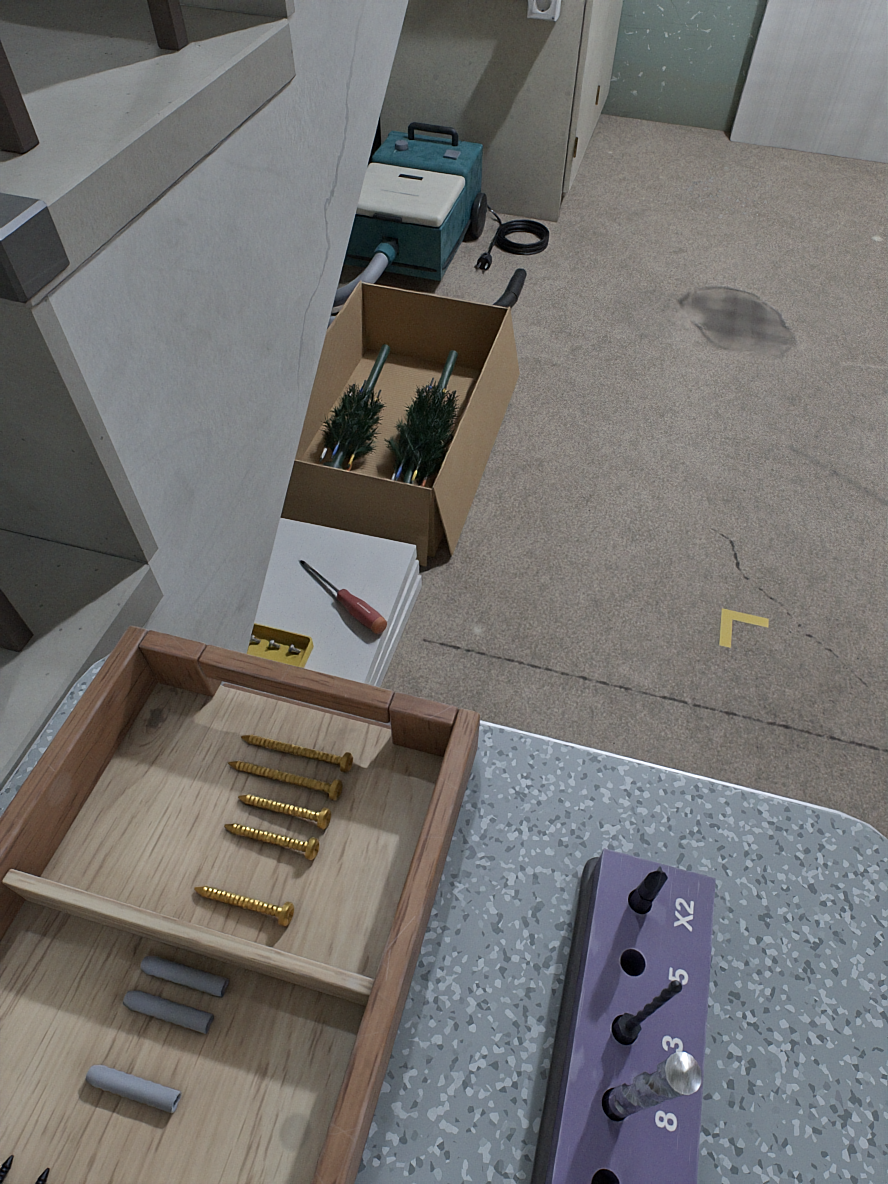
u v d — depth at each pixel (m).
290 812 0.293
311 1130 0.236
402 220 1.799
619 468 1.546
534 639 1.278
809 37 2.302
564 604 1.326
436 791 0.273
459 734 0.288
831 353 1.820
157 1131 0.234
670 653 1.270
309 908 0.276
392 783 0.306
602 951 0.253
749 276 2.026
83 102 0.349
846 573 1.392
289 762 0.310
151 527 0.414
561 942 0.277
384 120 2.083
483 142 2.061
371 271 1.777
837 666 1.265
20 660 0.376
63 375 0.322
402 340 1.716
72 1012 0.253
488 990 0.267
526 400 1.671
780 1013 0.265
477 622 1.296
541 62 1.883
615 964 0.251
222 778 0.305
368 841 0.291
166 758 0.310
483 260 1.981
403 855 0.289
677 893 0.266
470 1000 0.264
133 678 0.310
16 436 0.361
